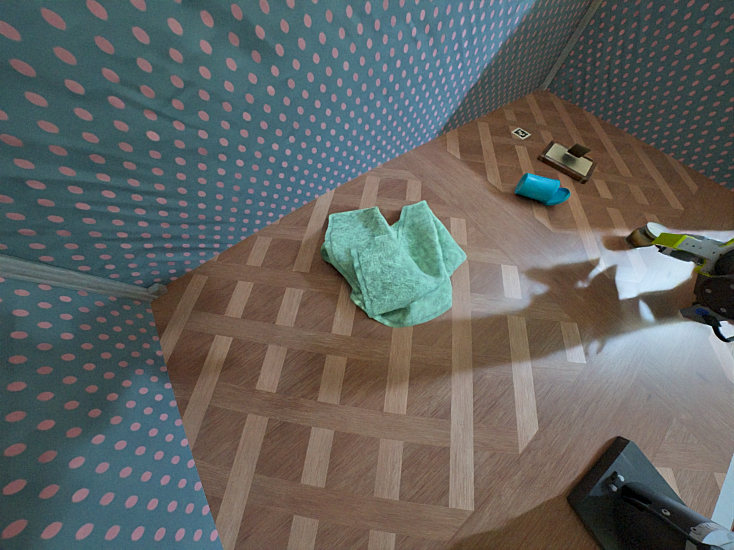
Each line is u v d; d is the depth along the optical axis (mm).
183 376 273
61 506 135
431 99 390
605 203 418
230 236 346
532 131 526
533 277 341
